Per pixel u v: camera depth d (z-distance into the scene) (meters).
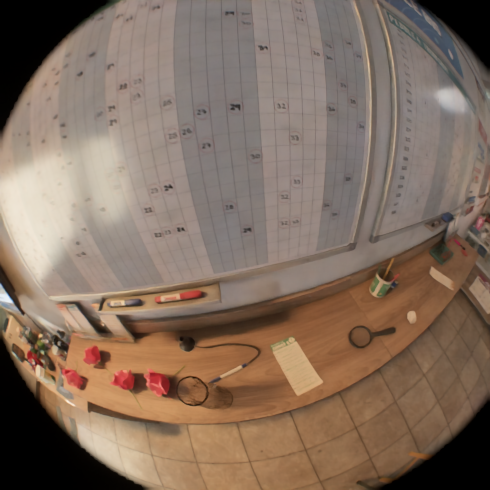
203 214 0.330
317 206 0.387
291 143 0.296
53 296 0.296
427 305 0.483
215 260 0.397
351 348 0.439
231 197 0.327
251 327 0.545
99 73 0.111
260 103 0.244
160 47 0.133
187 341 0.466
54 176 0.168
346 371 0.378
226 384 0.378
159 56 0.145
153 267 0.363
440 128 0.333
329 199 0.385
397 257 0.653
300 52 0.193
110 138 0.196
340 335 0.486
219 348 0.480
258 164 0.305
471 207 0.810
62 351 0.348
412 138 0.339
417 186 0.448
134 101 0.179
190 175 0.283
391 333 0.434
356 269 0.612
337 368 0.393
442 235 0.781
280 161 0.312
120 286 0.365
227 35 0.153
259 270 0.444
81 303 0.373
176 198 0.298
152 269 0.365
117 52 0.101
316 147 0.311
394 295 0.571
